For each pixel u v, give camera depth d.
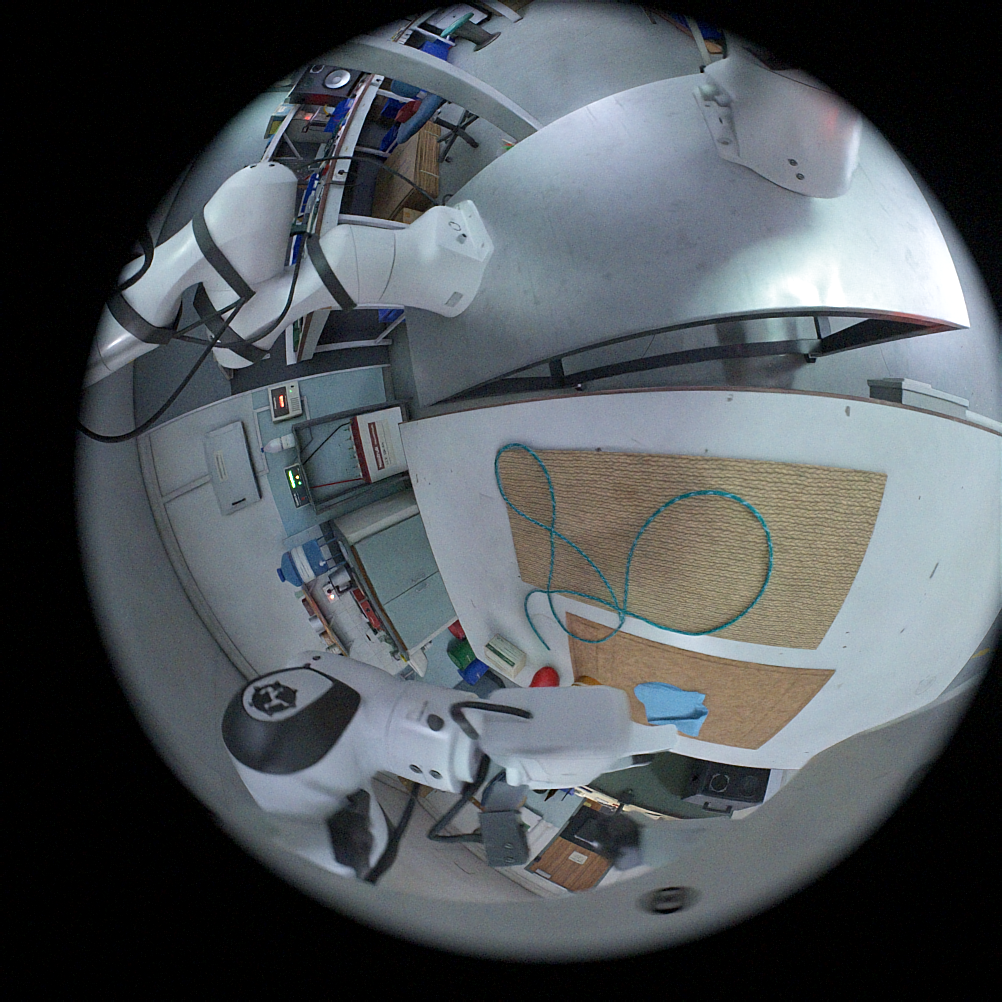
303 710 0.067
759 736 0.232
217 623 0.695
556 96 0.426
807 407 0.146
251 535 1.077
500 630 0.551
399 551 1.664
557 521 0.334
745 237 0.141
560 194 0.216
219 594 0.776
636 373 0.919
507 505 0.379
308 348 1.167
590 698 0.100
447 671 2.603
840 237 0.075
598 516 0.296
